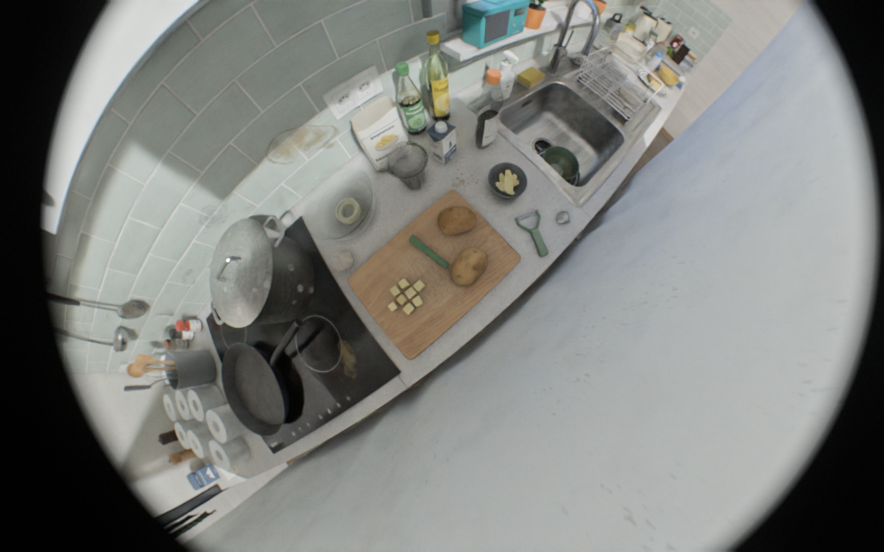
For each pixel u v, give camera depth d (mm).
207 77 191
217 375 413
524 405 176
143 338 260
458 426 207
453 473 127
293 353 461
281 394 383
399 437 299
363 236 565
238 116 293
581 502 53
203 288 453
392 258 527
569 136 881
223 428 287
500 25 448
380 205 591
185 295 394
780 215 58
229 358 408
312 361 458
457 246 536
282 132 405
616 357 141
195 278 408
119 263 157
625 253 283
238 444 320
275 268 374
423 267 521
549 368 212
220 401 372
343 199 567
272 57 266
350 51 376
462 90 723
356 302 515
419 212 585
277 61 279
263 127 357
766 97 108
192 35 121
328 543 68
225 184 361
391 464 208
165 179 219
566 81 755
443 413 265
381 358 470
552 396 162
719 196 148
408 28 414
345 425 414
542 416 144
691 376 70
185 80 159
